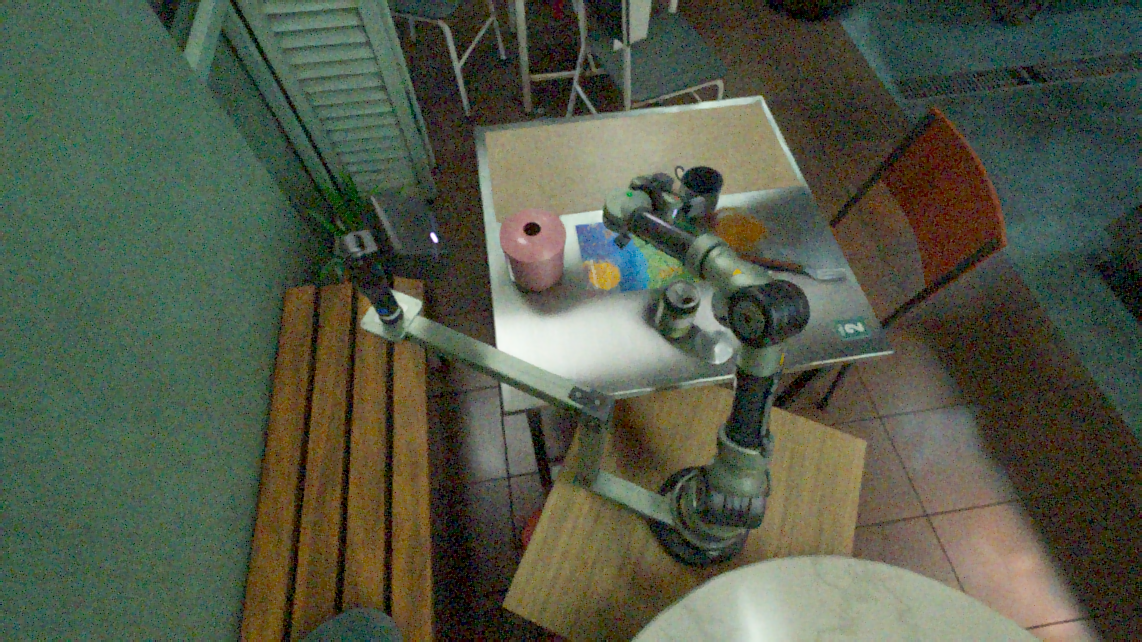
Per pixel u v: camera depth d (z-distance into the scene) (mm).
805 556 772
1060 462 1590
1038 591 1420
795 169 1157
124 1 922
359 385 1221
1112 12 2721
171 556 843
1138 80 2459
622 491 904
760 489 723
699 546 852
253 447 1115
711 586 751
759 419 675
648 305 983
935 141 1145
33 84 719
